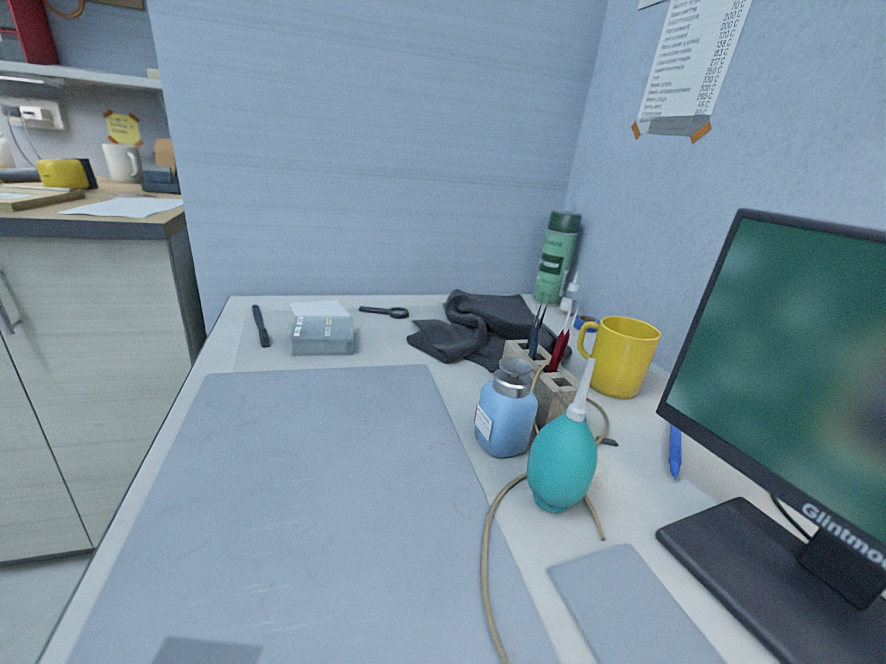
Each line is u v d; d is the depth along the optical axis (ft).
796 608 0.951
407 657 0.818
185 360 2.856
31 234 2.222
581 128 2.708
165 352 2.795
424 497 1.192
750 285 1.005
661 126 2.080
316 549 1.012
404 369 1.854
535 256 3.062
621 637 0.887
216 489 1.151
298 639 0.829
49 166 2.787
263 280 2.622
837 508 0.891
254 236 2.490
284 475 1.220
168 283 2.603
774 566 1.049
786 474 0.975
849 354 0.847
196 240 2.417
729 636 0.918
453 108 2.457
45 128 3.539
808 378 0.916
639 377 1.754
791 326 0.935
